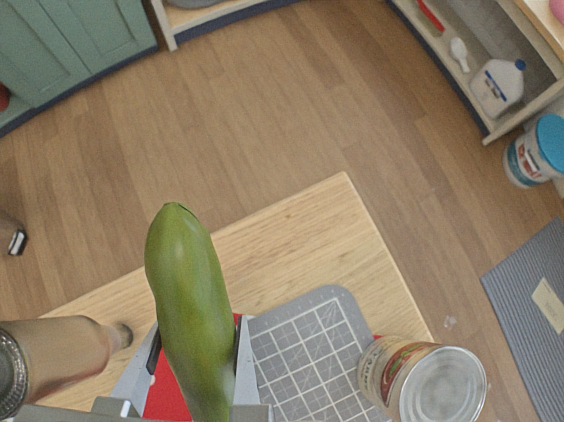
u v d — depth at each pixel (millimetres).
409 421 216
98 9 939
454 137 1289
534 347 1085
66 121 1245
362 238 365
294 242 362
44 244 1122
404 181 1233
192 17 1242
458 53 1278
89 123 1245
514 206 1230
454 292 1141
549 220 1223
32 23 829
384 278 356
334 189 377
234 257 355
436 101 1326
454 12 1355
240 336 146
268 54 1344
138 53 1287
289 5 1418
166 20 1161
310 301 345
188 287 131
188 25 1249
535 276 1154
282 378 325
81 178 1189
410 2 1350
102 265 1117
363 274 356
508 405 1037
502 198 1236
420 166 1251
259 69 1324
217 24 1343
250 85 1304
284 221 367
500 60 1049
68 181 1184
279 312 341
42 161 1200
